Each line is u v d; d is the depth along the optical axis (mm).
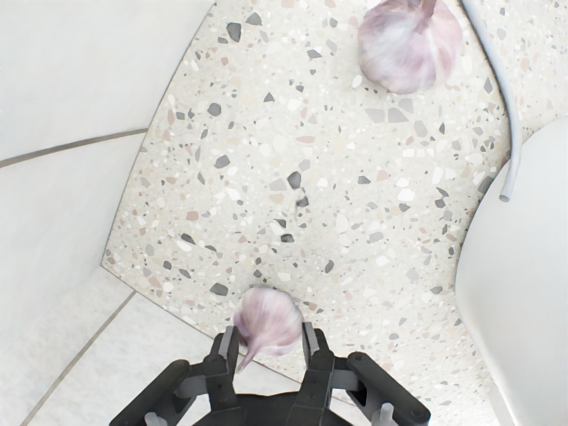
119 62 104
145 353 187
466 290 159
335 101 152
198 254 205
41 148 89
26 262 114
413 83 115
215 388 107
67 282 174
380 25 105
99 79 99
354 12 131
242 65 151
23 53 57
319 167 169
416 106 146
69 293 183
